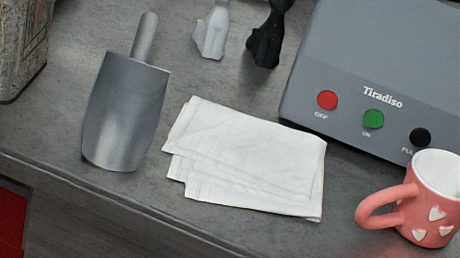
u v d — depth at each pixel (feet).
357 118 3.028
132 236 2.816
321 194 2.856
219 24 3.301
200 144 2.899
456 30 2.811
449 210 2.673
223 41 3.356
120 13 3.488
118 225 2.809
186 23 3.557
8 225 4.221
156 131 2.940
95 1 3.512
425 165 2.861
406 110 2.946
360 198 2.933
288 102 3.085
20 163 2.714
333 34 2.911
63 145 2.761
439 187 2.910
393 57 2.886
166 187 2.728
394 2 2.832
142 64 2.987
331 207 2.856
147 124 2.891
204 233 2.621
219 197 2.729
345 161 3.079
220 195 2.737
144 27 3.189
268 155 2.946
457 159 2.833
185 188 2.736
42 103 2.903
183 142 2.897
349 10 2.874
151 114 2.932
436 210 2.676
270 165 2.905
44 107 2.889
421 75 2.882
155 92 3.045
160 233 2.682
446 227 2.727
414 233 2.767
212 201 2.718
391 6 2.838
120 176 2.713
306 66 2.979
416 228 2.756
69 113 2.897
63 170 2.674
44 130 2.796
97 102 2.885
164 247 2.796
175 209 2.658
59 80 3.029
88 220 2.842
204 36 3.372
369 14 2.862
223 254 2.643
